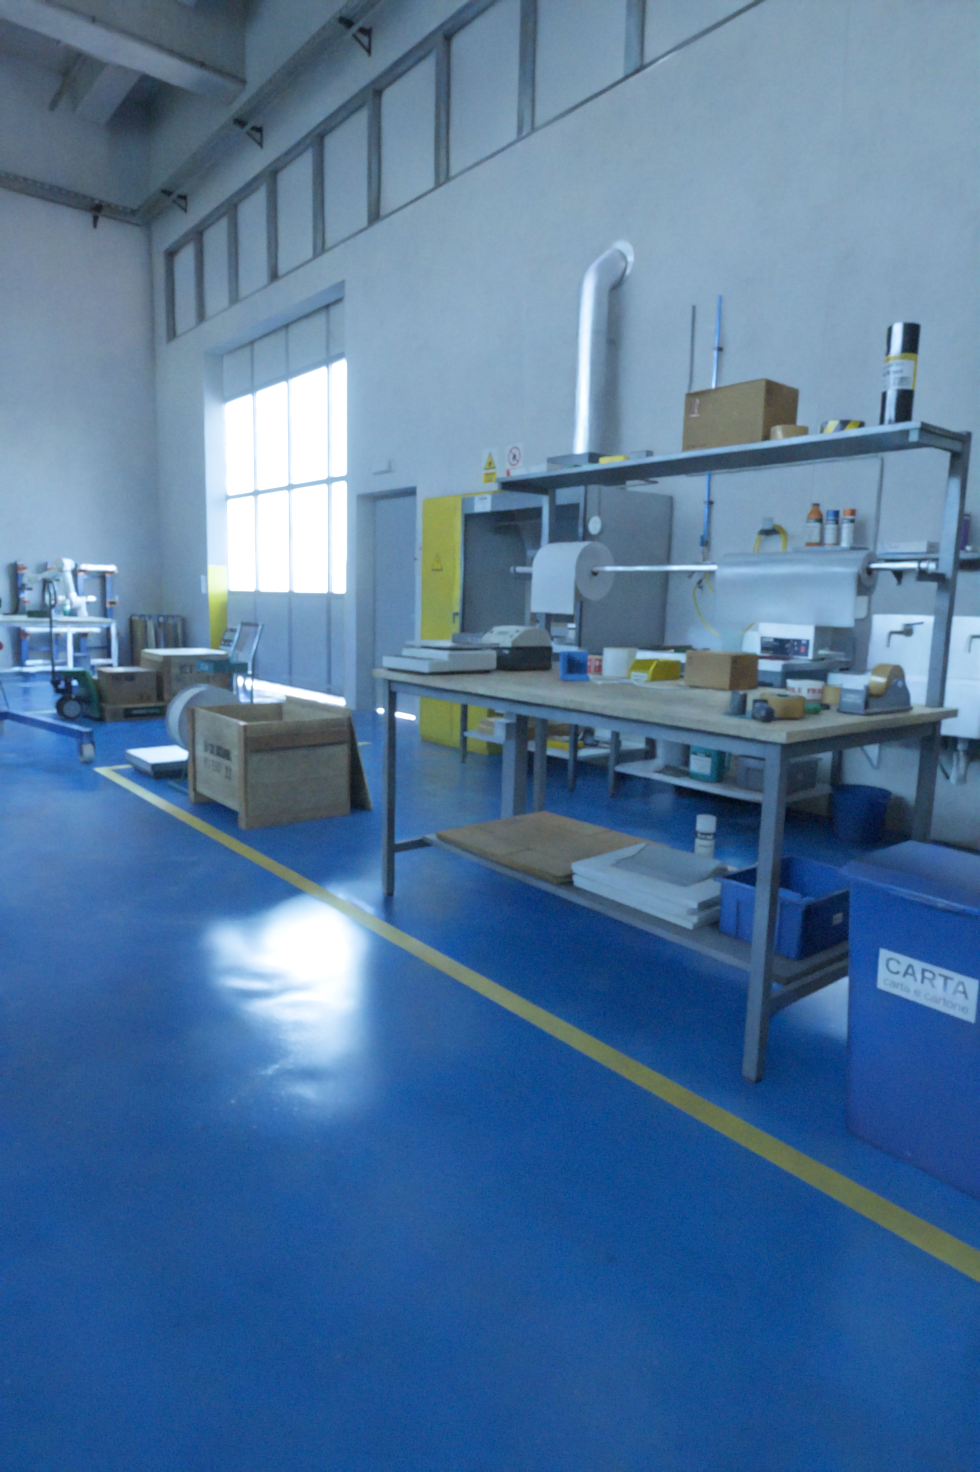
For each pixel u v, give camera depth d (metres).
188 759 4.916
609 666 3.342
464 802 5.114
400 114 7.829
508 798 3.997
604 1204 1.746
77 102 11.396
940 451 4.384
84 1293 1.492
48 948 2.903
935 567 2.389
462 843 3.362
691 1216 1.718
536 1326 1.449
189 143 11.109
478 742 6.684
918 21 4.311
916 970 1.827
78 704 7.886
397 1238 1.639
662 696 2.686
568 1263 1.588
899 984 1.860
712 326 5.354
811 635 4.576
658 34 5.637
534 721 6.292
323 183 8.922
